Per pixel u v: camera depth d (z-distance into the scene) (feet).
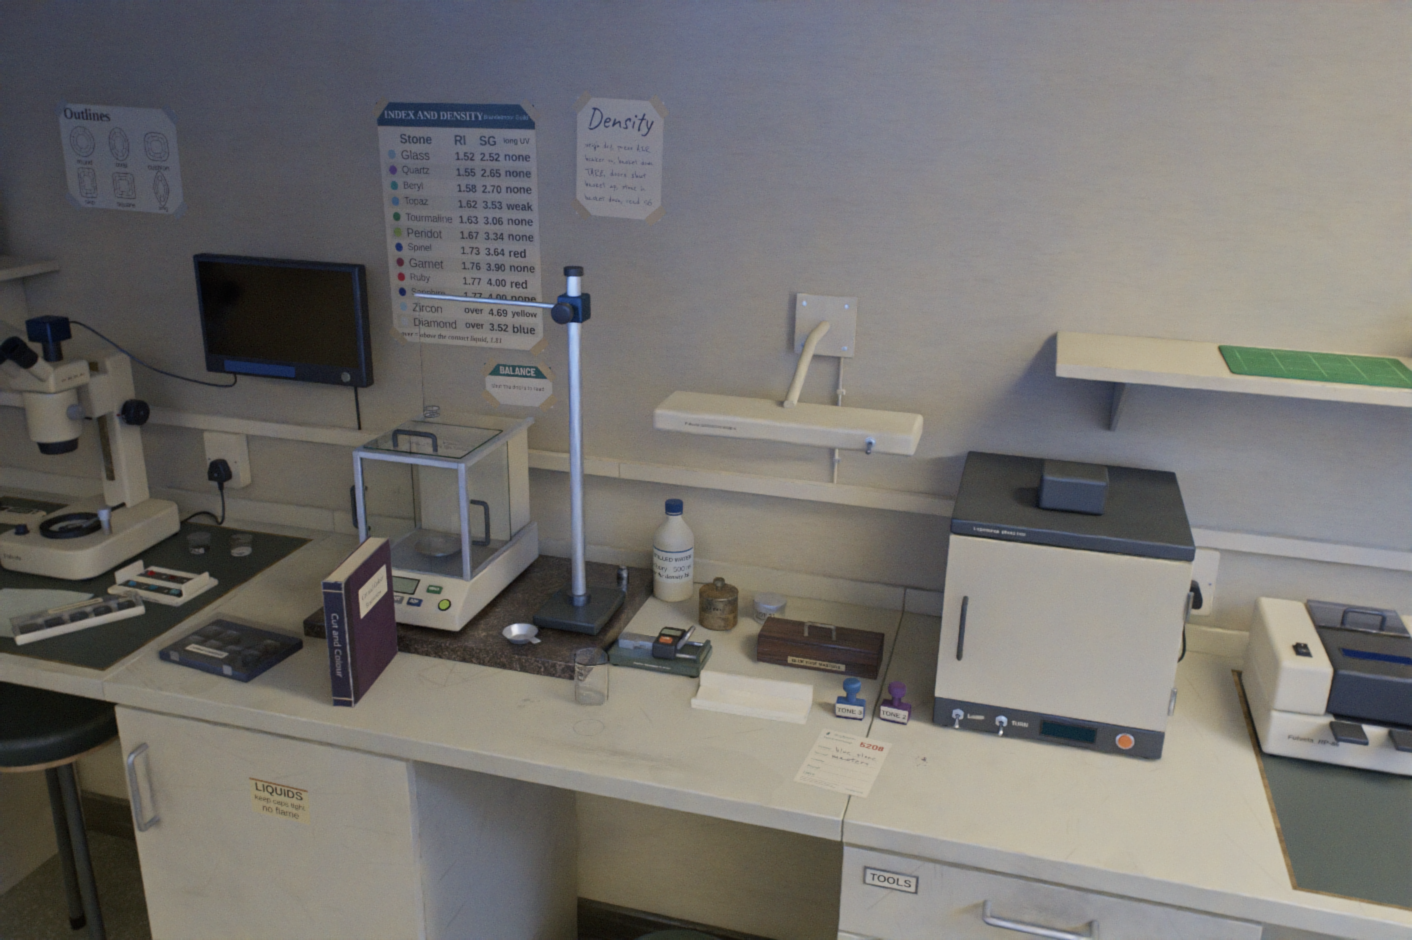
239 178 7.060
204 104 6.973
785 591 6.839
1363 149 5.394
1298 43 5.337
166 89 7.012
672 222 6.403
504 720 5.495
